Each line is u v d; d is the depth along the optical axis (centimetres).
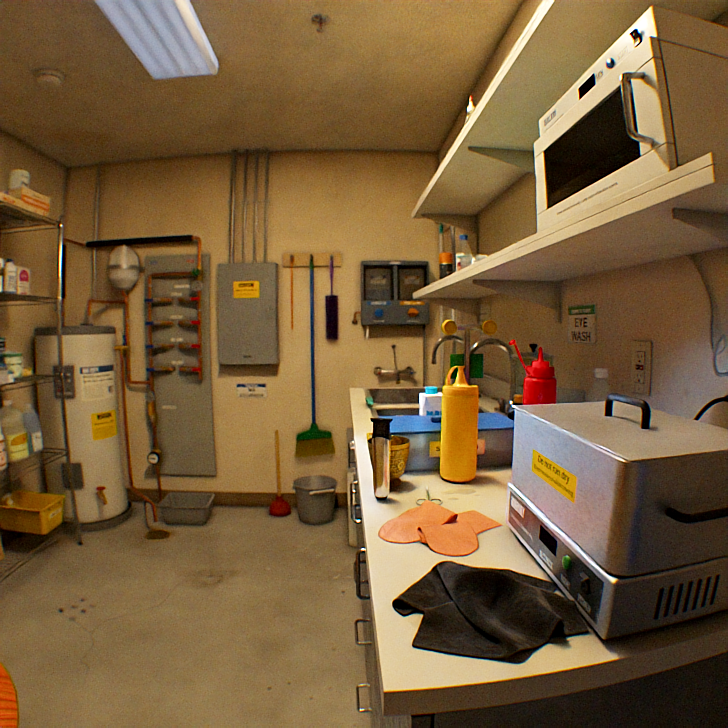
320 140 272.8
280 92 208.2
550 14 63.7
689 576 36.5
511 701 34.1
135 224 286.5
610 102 57.4
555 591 47.5
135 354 291.0
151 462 283.5
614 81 49.1
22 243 238.9
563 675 34.2
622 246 69.7
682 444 39.2
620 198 50.7
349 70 189.5
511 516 63.4
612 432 45.9
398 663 37.1
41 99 183.4
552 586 48.3
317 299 295.3
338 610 181.0
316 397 298.5
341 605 184.9
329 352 297.4
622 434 44.8
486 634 40.4
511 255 89.9
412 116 238.8
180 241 282.3
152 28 136.0
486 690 33.9
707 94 41.3
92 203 283.9
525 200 153.7
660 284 83.8
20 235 236.3
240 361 283.7
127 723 107.9
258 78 193.0
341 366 298.3
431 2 139.9
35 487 247.5
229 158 287.5
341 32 159.5
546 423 53.2
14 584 173.6
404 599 46.1
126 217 285.8
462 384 89.4
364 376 299.3
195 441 294.2
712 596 36.9
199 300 284.7
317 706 124.1
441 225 274.1
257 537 251.9
